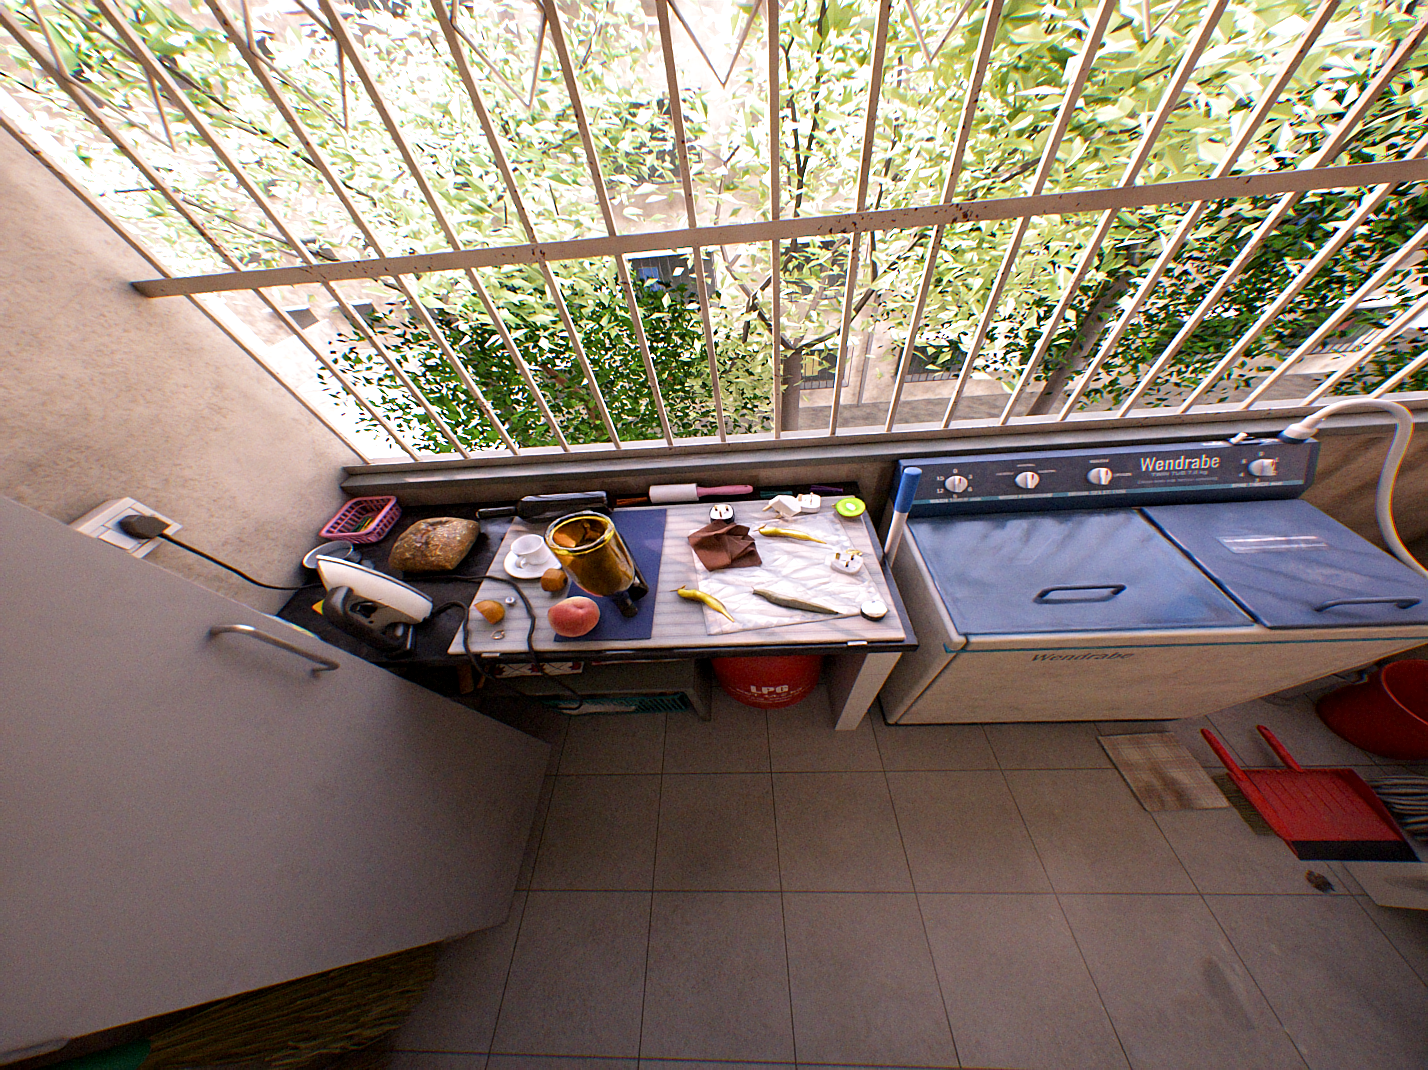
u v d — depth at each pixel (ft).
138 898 1.520
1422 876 3.060
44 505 2.062
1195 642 2.589
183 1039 2.160
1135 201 2.126
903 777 4.194
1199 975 3.133
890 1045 3.016
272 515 3.039
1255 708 4.381
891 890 3.605
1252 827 3.709
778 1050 3.041
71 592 1.433
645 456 3.500
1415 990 3.004
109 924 1.450
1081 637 2.552
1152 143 1.963
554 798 4.309
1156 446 3.133
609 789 4.328
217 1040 2.273
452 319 21.553
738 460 3.354
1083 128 8.511
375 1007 2.989
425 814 2.787
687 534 3.190
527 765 3.989
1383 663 4.504
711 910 3.606
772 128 1.921
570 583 2.937
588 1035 3.163
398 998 3.228
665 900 3.676
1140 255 18.403
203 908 1.687
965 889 3.572
